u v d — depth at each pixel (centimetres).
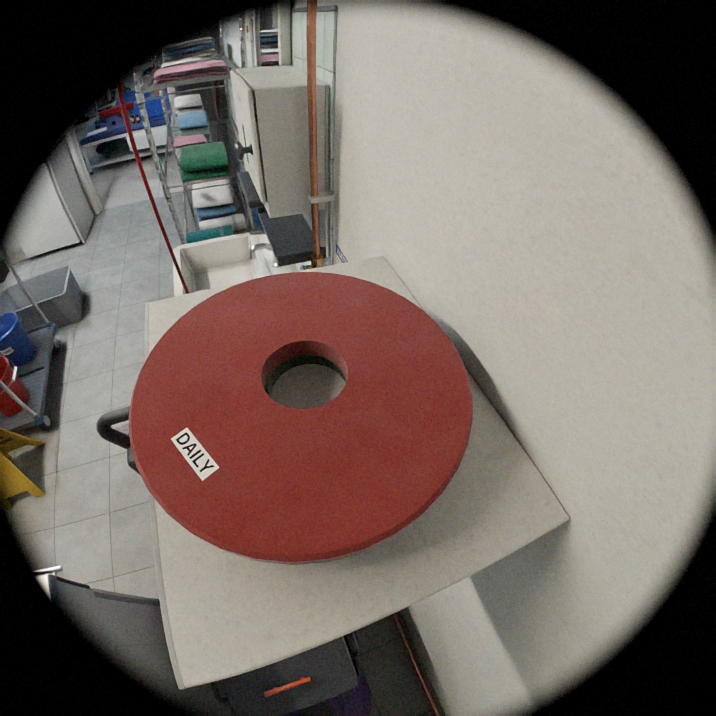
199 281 139.7
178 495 24.2
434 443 28.2
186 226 189.1
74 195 259.4
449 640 73.6
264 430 28.0
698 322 16.1
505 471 32.1
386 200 47.4
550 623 35.5
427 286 43.5
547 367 28.3
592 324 23.1
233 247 142.9
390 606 24.6
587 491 27.1
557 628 34.3
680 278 16.5
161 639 74.1
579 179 20.6
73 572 123.5
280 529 23.3
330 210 70.6
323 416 29.2
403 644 120.4
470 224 32.5
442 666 85.6
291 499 24.7
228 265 146.9
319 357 37.7
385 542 27.6
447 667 81.1
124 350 200.3
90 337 205.2
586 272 22.4
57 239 254.7
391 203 46.3
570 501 29.2
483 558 27.1
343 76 47.9
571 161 20.7
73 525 135.9
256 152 56.6
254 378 31.2
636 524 22.8
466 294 36.4
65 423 166.7
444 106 30.3
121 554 131.6
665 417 19.4
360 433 28.4
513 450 33.5
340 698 98.3
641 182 16.8
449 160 32.4
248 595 24.4
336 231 72.5
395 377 32.3
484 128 26.8
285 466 26.2
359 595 25.0
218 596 24.2
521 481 31.5
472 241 33.0
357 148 51.2
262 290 38.9
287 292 39.0
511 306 30.5
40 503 139.2
